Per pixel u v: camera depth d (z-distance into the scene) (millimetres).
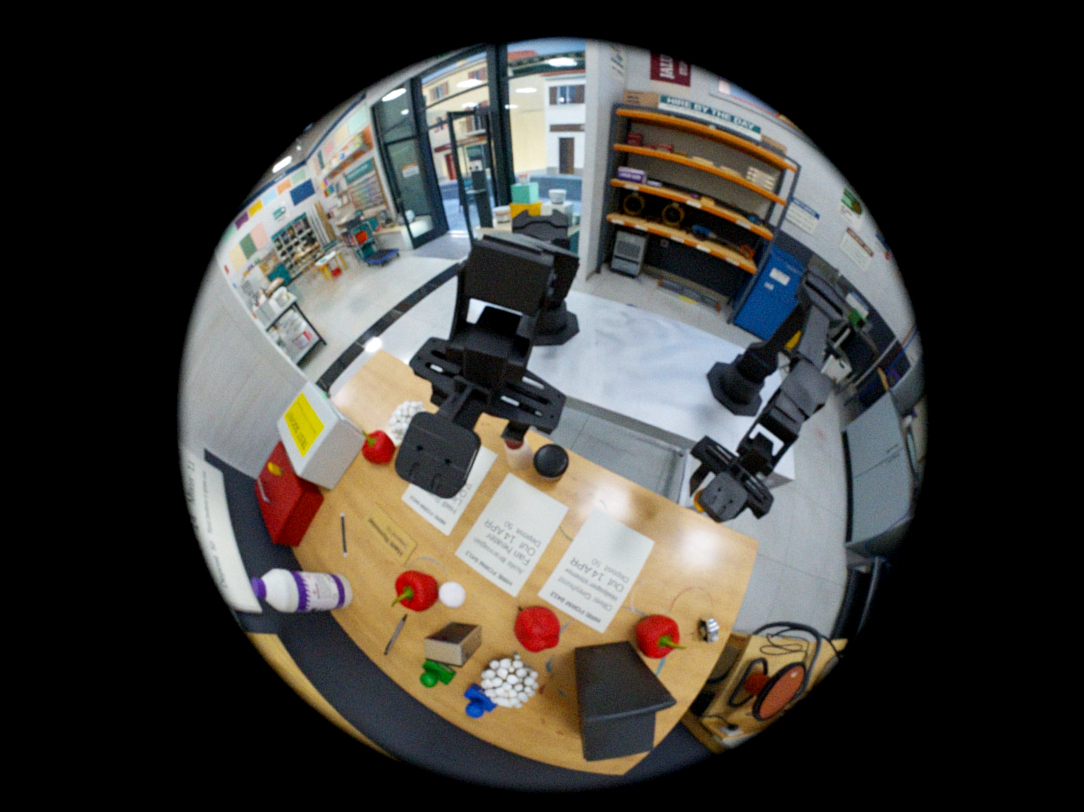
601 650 301
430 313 2277
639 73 625
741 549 398
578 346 698
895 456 581
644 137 1358
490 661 308
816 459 1362
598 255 2480
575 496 481
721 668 632
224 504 194
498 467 514
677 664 287
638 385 623
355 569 377
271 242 2955
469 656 263
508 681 243
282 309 1423
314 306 2838
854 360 1568
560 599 376
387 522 437
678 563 401
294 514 361
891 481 579
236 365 295
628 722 127
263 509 330
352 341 2144
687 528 436
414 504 464
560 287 178
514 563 411
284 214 2789
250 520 278
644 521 450
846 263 980
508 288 119
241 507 268
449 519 452
